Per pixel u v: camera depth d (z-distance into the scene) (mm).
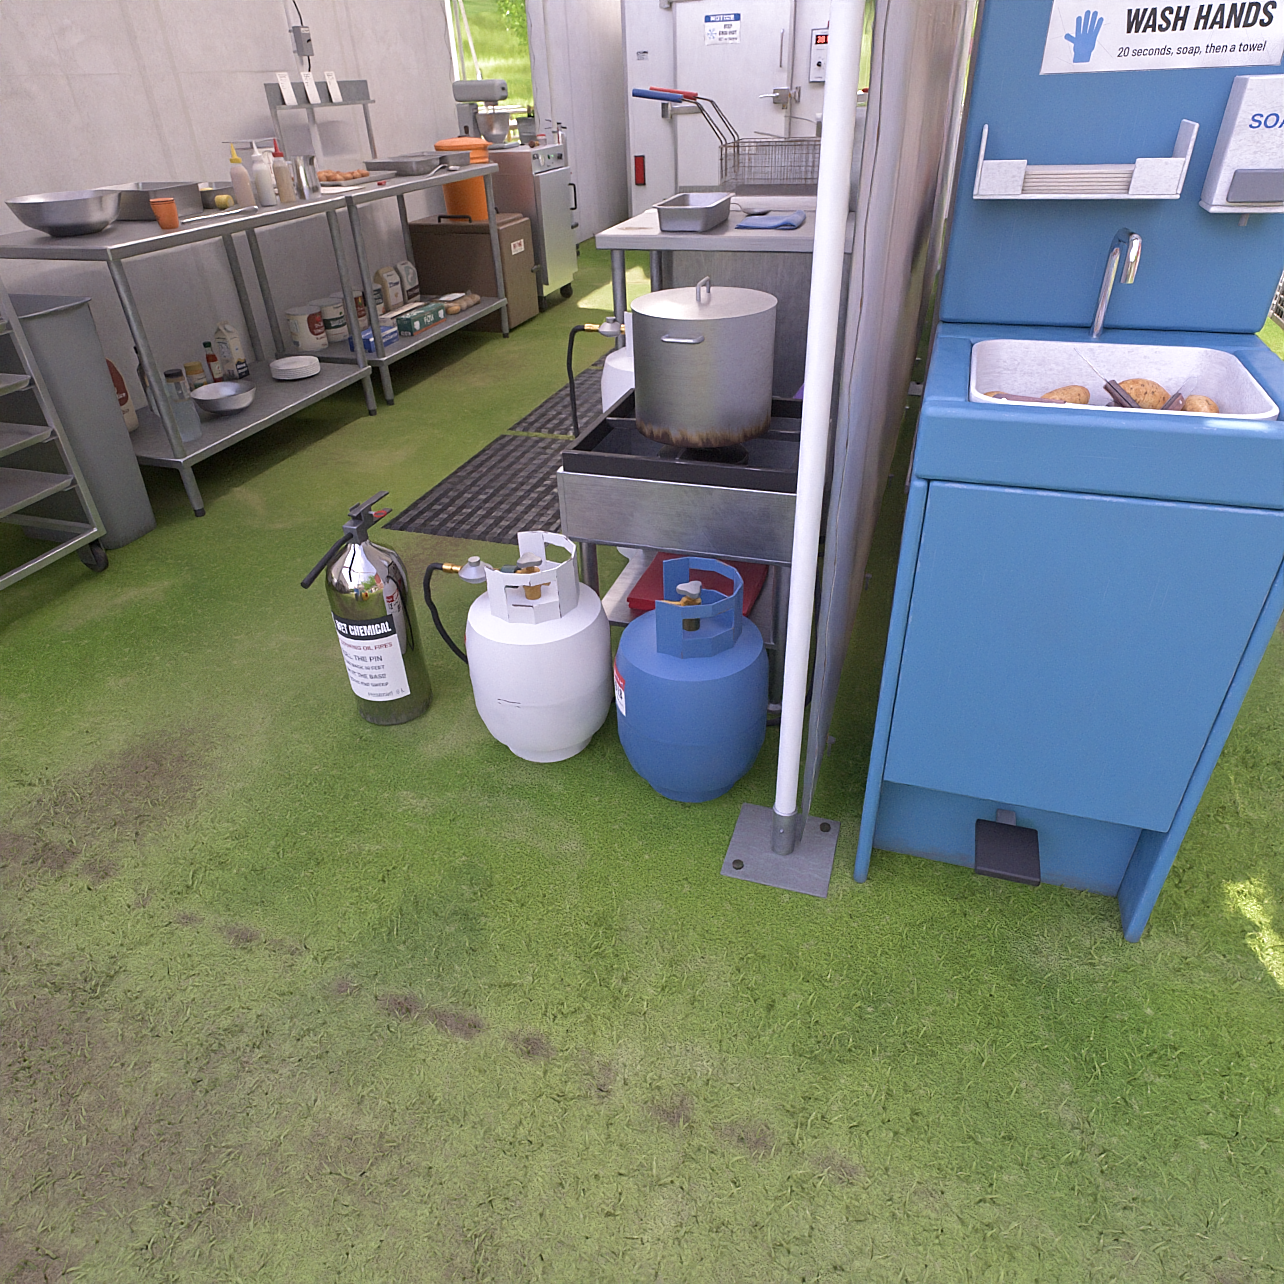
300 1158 1233
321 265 4663
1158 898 1555
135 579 2724
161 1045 1388
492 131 5235
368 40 4758
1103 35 1205
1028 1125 1233
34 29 3085
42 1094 1327
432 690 2164
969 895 1576
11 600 2645
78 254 2629
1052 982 1422
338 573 1851
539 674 1730
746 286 2836
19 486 2613
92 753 2013
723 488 1757
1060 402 1218
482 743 1990
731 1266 1102
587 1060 1340
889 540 2759
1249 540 1074
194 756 1990
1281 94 1121
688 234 2371
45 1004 1459
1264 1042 1323
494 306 4882
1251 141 1155
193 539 2959
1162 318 1361
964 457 1131
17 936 1568
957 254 1404
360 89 4442
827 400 1188
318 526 3009
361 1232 1150
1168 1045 1313
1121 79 1224
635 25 7295
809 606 1368
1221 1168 1177
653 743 1675
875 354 1713
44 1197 1202
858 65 981
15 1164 1241
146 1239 1150
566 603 1750
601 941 1510
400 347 4148
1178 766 1269
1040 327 1422
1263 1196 1146
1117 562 1140
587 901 1597
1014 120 1288
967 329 1428
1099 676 1234
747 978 1450
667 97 2705
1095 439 1069
